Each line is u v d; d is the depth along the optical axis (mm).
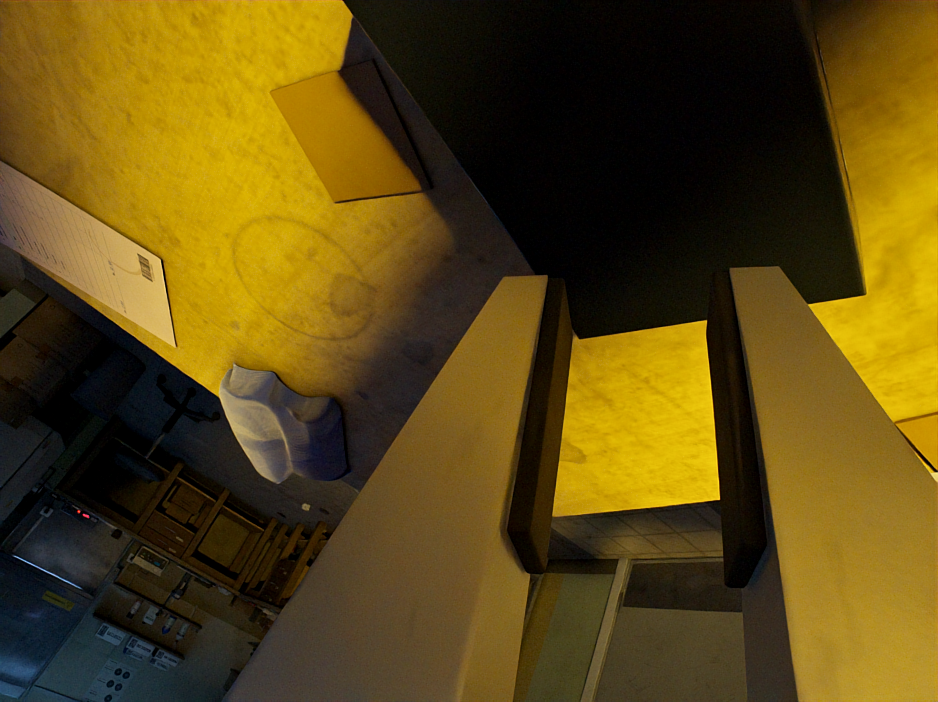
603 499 281
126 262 274
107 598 4956
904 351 141
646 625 2402
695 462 223
